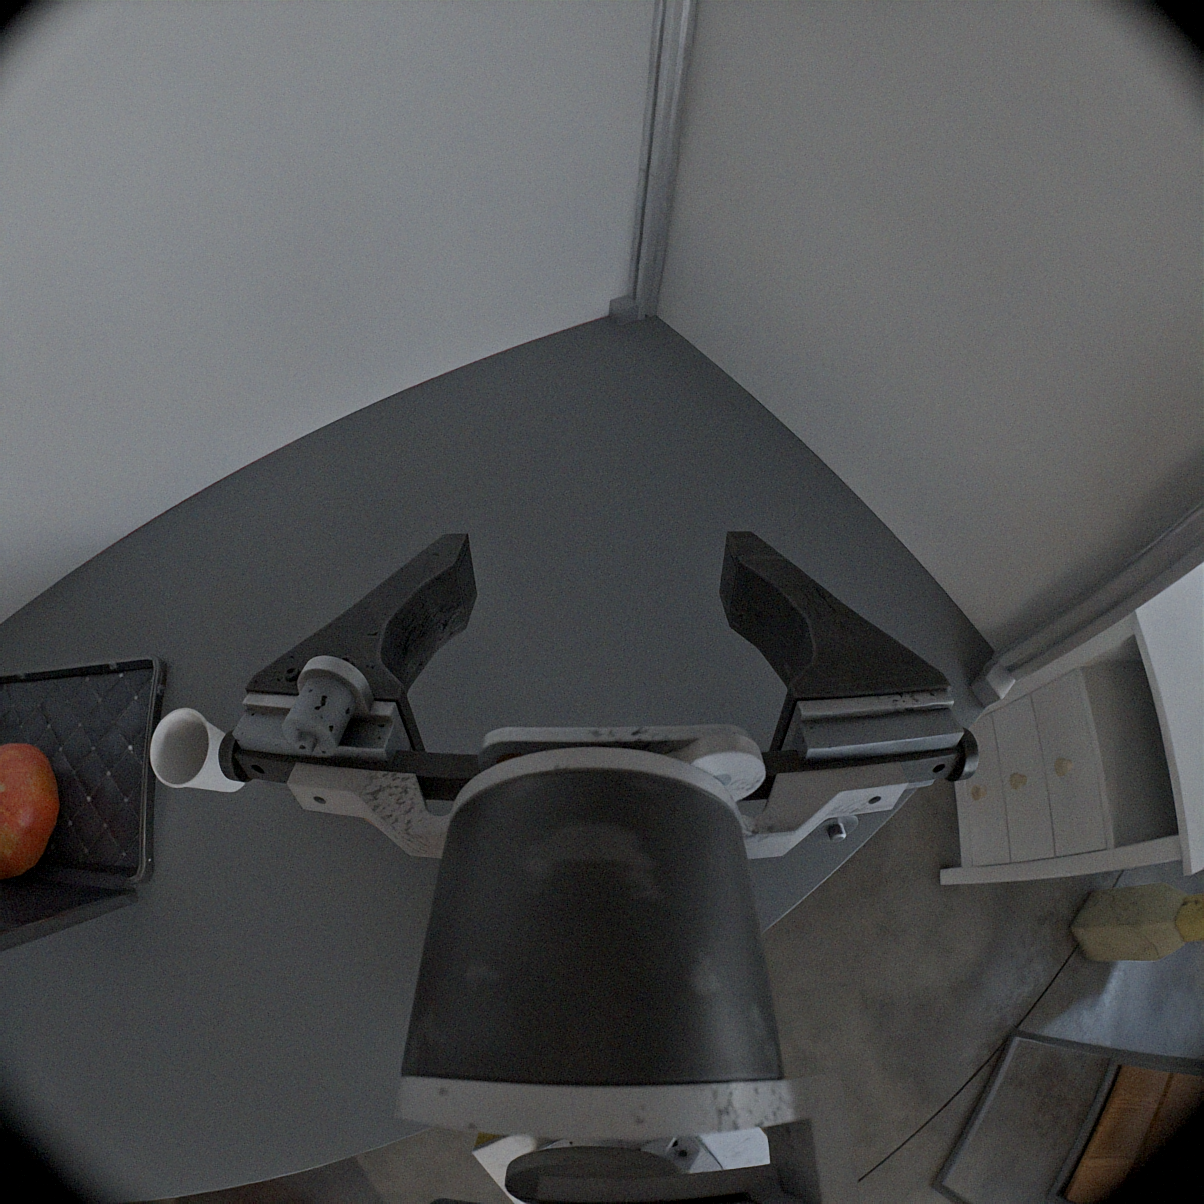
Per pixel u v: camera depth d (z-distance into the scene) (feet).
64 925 0.866
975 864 3.150
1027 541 1.589
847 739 0.332
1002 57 0.770
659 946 0.180
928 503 1.953
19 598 1.774
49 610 1.823
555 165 1.963
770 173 1.743
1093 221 0.867
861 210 1.523
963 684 1.847
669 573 2.054
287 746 0.339
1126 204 0.752
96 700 1.623
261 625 1.869
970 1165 2.077
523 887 0.204
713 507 2.223
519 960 0.176
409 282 2.079
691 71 1.684
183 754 1.451
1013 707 3.115
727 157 1.861
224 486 2.209
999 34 0.724
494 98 1.569
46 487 1.579
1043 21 0.595
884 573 2.096
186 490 2.136
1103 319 0.997
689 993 0.166
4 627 1.749
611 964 0.171
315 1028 1.180
